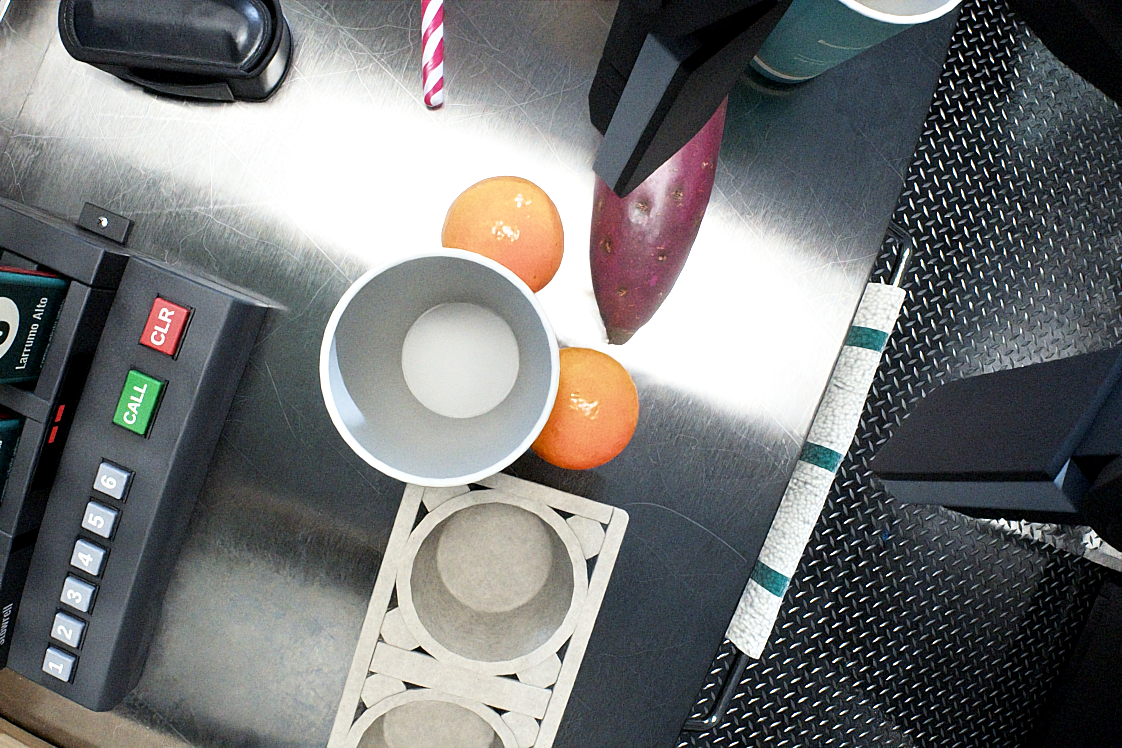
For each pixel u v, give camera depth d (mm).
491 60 346
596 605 313
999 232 1332
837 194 361
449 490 307
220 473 344
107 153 333
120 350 305
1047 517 79
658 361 358
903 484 96
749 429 363
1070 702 1257
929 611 1351
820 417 409
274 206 341
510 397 327
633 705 364
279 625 349
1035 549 1365
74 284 282
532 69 347
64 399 290
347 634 351
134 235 336
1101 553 1327
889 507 1335
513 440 260
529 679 313
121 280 304
